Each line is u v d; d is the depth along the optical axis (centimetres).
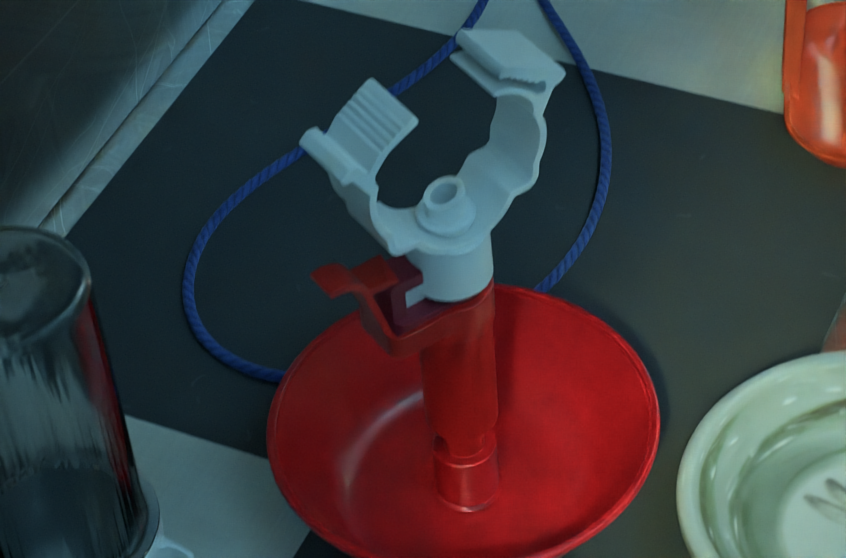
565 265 65.5
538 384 61.8
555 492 59.8
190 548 59.6
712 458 58.5
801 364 60.0
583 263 66.0
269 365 64.0
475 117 70.7
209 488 61.0
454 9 74.5
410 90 71.8
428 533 59.1
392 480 60.4
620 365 59.9
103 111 70.7
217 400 63.2
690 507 56.9
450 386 56.4
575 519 59.0
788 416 60.0
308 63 73.1
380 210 53.1
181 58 74.1
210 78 72.8
